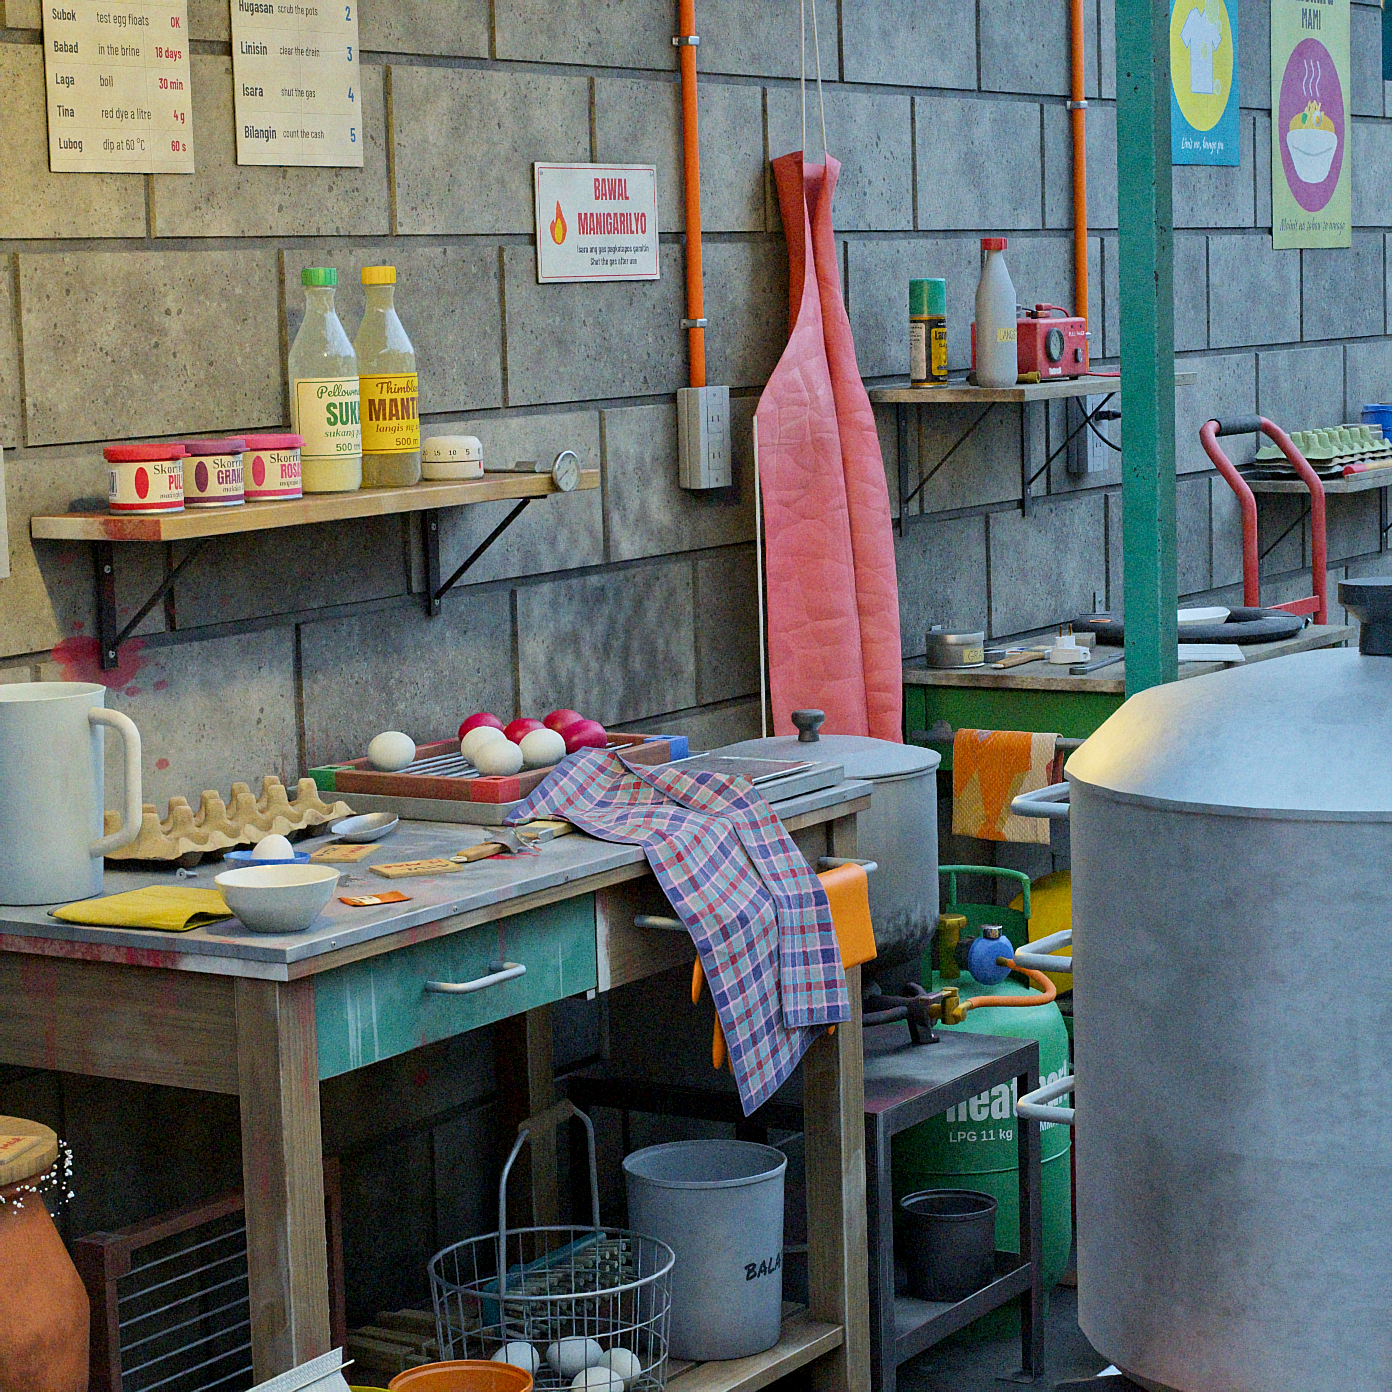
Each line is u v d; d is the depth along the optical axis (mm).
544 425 4003
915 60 4725
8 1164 2775
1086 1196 1361
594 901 3285
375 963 2994
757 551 4261
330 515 3399
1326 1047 1251
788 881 3451
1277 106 5801
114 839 3085
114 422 3375
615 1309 3803
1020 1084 4116
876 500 4418
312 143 3611
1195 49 5508
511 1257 3959
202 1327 3552
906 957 3934
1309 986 1251
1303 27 5883
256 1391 2696
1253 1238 1274
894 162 4688
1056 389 4601
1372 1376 1262
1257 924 1257
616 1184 4199
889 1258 3803
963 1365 4193
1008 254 4986
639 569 4191
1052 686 4569
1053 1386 1355
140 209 3394
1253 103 5719
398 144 3745
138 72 3377
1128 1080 1312
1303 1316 1268
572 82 4024
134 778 3070
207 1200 3374
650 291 4183
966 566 4915
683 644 4281
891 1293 3810
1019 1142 4126
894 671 4405
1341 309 6088
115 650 3370
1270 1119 1264
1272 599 5875
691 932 3304
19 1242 2794
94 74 3323
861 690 4387
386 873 3169
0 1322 2756
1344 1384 1264
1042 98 5070
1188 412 5546
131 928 2954
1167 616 1571
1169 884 1282
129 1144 3438
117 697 3395
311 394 3458
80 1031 3012
